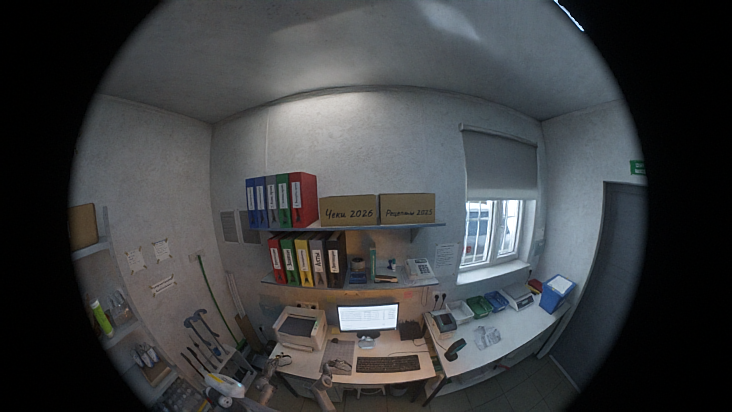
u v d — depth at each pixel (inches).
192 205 38.81
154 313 14.73
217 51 13.45
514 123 37.37
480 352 24.70
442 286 47.18
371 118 41.47
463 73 27.26
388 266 45.70
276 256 36.35
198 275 37.90
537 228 42.00
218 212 48.33
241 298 53.37
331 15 13.80
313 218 41.03
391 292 48.28
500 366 26.51
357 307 41.31
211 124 42.36
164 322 16.98
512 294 38.09
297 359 32.60
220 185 46.81
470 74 26.73
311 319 44.37
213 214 48.64
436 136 41.02
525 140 35.90
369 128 41.93
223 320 42.23
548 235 39.19
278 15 11.23
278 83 32.70
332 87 39.36
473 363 22.25
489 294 44.72
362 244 46.51
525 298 34.03
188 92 19.95
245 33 12.56
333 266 35.65
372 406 30.40
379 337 42.60
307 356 34.29
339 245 35.54
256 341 53.73
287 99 41.16
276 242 35.82
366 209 34.84
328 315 51.05
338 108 41.48
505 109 36.54
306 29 16.42
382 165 43.19
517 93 26.02
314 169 44.34
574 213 24.81
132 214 14.39
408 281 37.70
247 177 45.78
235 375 33.28
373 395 35.70
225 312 46.17
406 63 28.11
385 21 15.50
